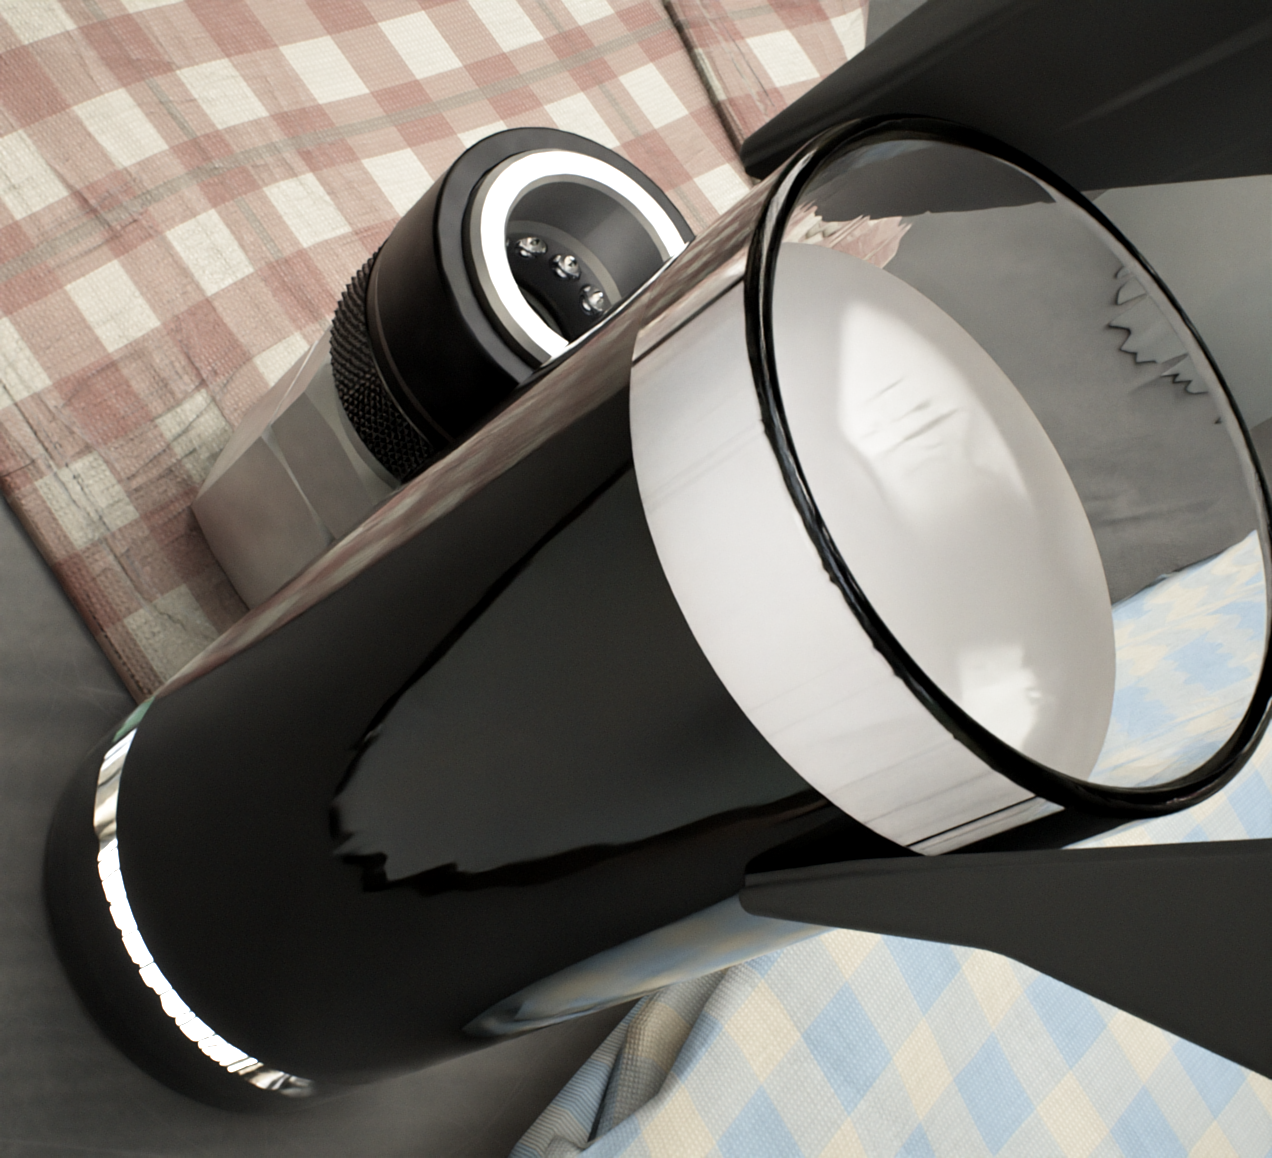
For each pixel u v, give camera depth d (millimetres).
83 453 281
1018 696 190
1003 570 195
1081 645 197
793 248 191
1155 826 349
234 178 319
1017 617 194
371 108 344
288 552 274
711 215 388
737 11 414
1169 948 140
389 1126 270
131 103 313
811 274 193
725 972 287
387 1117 271
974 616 190
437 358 232
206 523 286
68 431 281
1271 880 135
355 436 256
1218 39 172
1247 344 443
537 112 370
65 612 272
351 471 258
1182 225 443
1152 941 142
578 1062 293
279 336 312
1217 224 435
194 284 306
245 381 304
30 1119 241
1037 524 201
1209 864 139
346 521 263
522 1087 285
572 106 377
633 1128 256
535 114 369
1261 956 135
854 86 181
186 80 322
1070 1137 307
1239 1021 135
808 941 287
